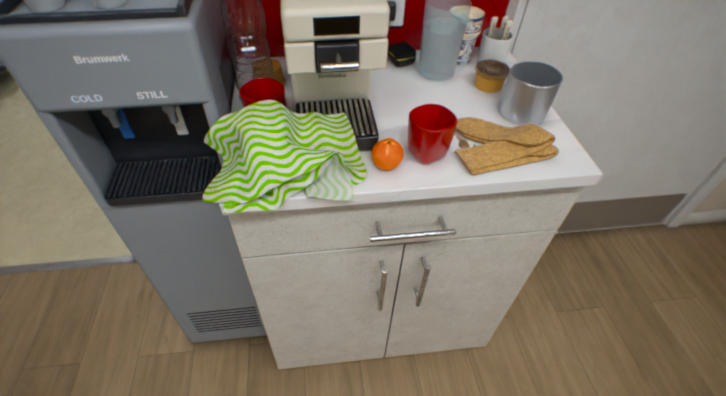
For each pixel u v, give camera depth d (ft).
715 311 5.077
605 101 4.151
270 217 2.493
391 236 2.560
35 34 2.028
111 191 2.880
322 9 1.929
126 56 2.153
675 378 4.531
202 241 3.354
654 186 5.288
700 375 4.555
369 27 2.006
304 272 2.984
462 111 2.864
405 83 3.098
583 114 4.245
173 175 3.100
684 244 5.763
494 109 2.882
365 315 3.600
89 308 5.043
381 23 1.998
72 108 2.343
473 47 3.207
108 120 2.830
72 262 5.478
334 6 1.939
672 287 5.300
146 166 3.137
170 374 4.521
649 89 4.102
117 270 5.411
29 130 7.360
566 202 2.724
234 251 3.502
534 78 2.818
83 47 2.094
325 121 2.534
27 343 4.743
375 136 2.485
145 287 5.244
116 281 5.300
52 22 2.054
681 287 5.301
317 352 4.073
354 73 2.617
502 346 4.760
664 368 4.603
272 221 2.523
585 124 4.352
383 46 2.088
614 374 4.555
